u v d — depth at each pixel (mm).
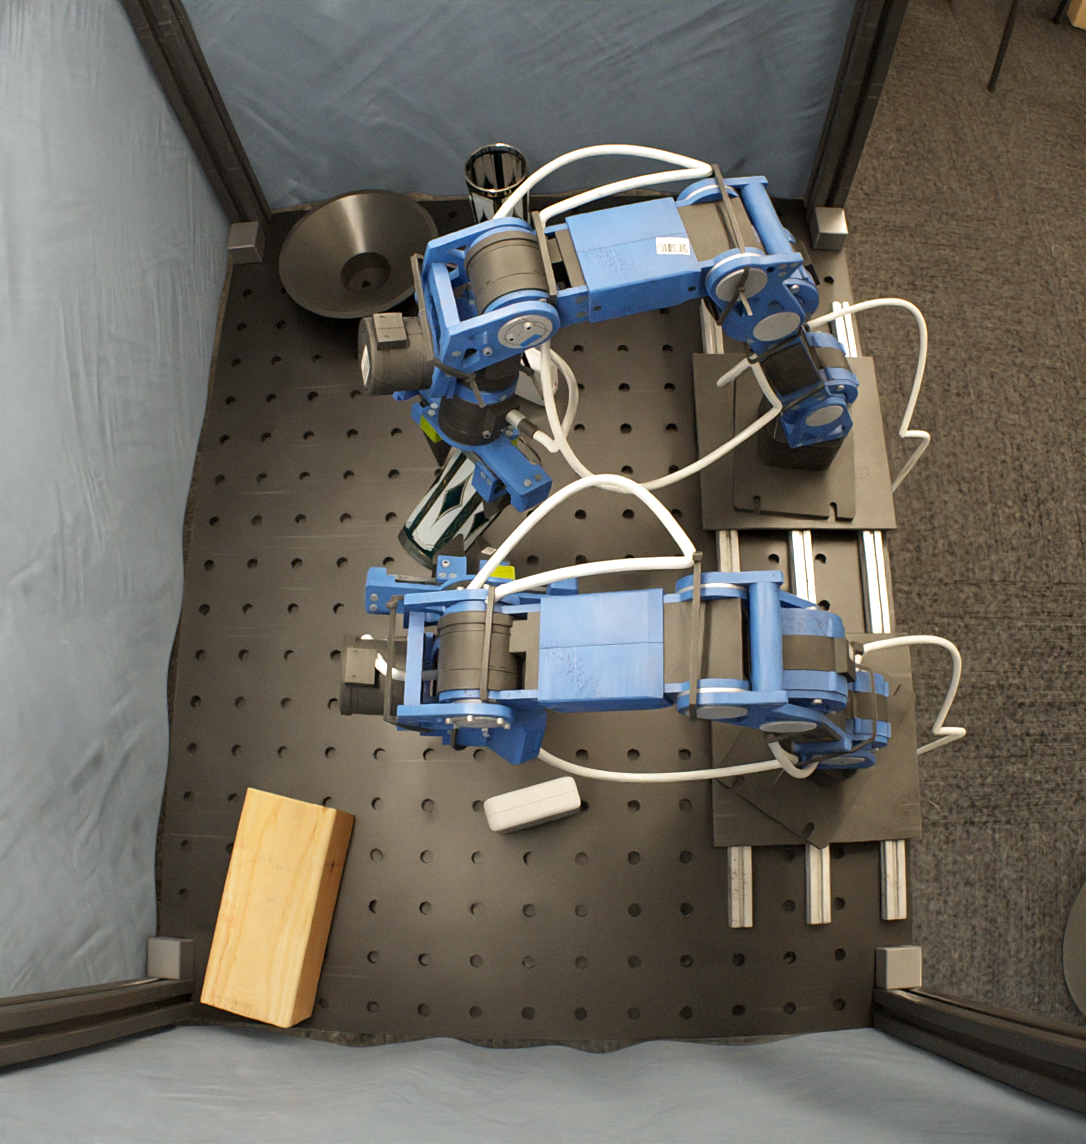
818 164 1031
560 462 1031
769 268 617
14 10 580
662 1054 784
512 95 972
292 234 1053
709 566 988
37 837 708
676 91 958
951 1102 523
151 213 909
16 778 678
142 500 927
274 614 1000
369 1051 836
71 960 735
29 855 693
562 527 1009
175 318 985
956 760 1764
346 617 995
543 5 844
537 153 1064
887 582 972
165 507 987
